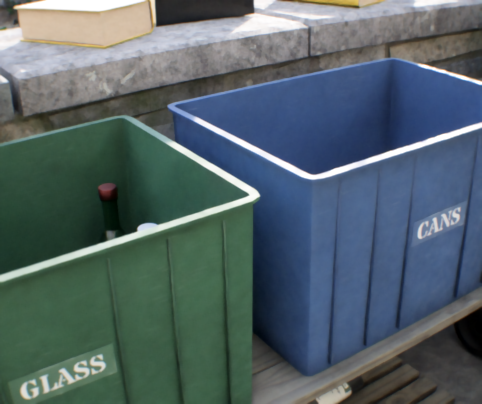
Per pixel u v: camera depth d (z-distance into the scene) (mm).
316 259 917
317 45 1349
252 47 1259
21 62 1096
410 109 1403
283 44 1297
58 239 1102
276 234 966
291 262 953
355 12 1408
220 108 1198
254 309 1091
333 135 1379
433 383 1614
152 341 802
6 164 1006
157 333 801
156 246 752
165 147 983
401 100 1419
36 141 1022
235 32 1240
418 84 1365
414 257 1051
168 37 1219
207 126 1038
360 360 1044
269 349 1078
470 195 1078
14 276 655
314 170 1382
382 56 1485
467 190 1070
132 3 1193
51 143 1038
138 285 758
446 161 1006
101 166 1102
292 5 1500
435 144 961
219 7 1356
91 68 1090
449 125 1323
